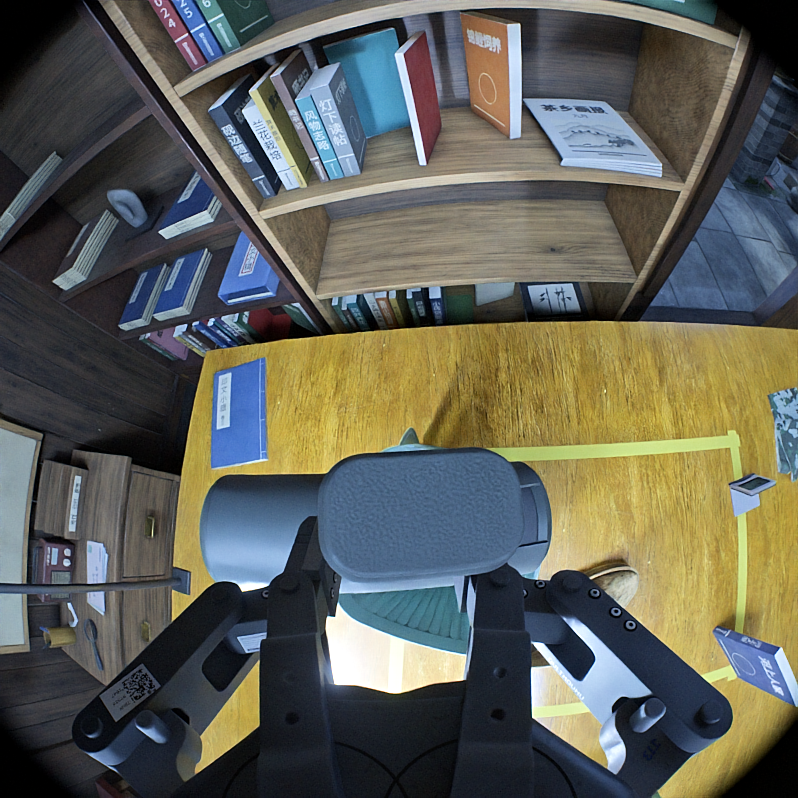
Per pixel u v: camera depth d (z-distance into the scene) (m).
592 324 0.673
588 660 0.066
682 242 0.893
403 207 0.938
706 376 0.572
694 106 0.308
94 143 0.369
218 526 0.156
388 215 0.941
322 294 0.887
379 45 0.427
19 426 0.744
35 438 0.808
